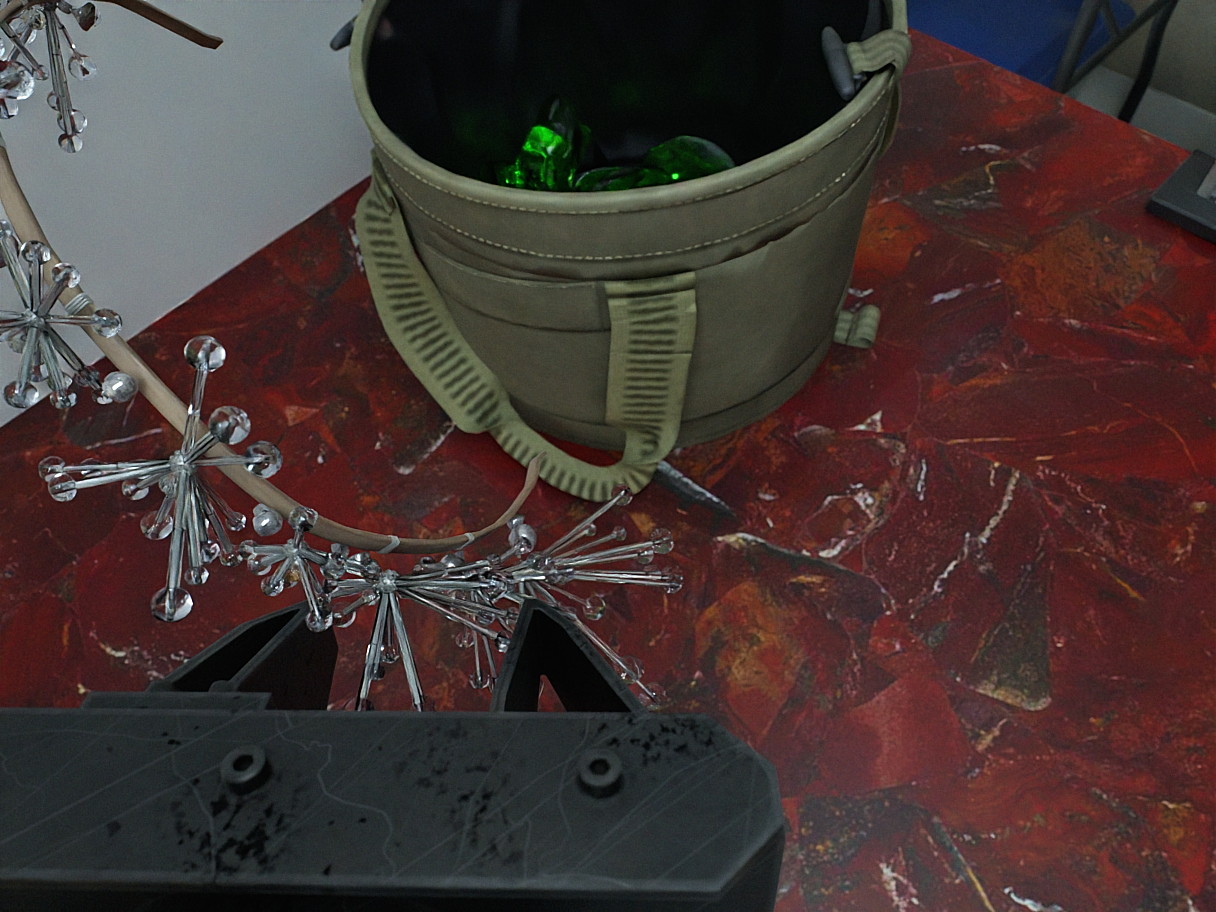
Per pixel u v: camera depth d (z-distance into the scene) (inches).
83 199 20.23
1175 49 62.54
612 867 3.24
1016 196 22.70
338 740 3.75
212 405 21.80
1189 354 19.71
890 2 15.47
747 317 16.18
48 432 21.88
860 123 14.07
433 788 3.54
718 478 19.29
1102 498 18.13
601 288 14.87
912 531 18.19
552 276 14.82
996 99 24.67
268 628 6.25
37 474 21.24
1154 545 17.50
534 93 21.73
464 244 15.18
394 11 17.45
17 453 21.64
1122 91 66.83
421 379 19.27
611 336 15.39
